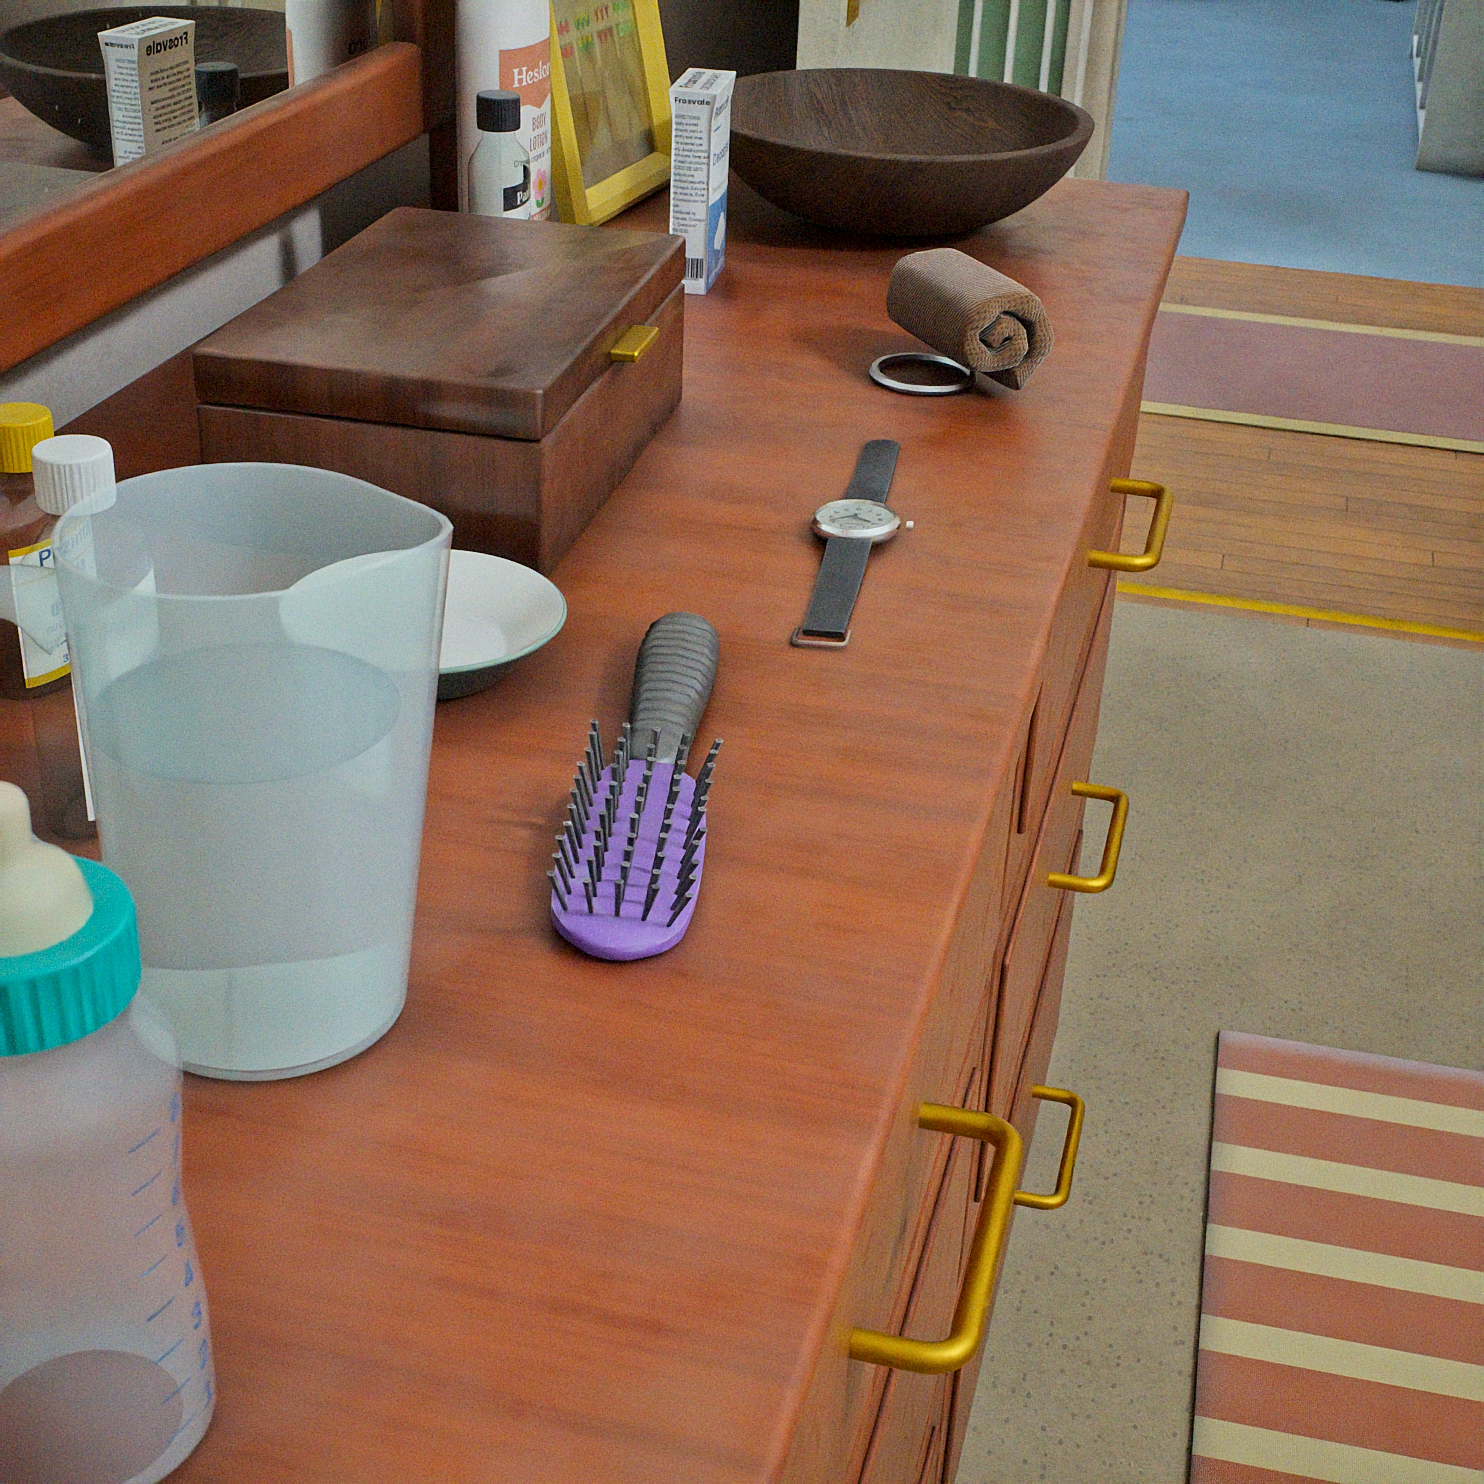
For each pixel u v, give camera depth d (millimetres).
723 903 692
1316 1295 1727
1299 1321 1700
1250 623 2855
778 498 994
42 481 666
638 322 992
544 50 1259
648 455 1035
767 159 1321
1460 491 3306
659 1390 507
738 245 1359
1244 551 3067
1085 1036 2032
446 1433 493
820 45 1831
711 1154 583
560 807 741
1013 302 1094
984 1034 1102
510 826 729
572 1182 571
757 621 877
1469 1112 1943
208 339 895
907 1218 797
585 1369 512
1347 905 2253
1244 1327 1692
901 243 1378
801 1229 558
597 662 839
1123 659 2745
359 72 1179
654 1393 506
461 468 881
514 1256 545
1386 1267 1759
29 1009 412
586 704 808
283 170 1102
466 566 862
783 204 1362
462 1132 587
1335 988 2119
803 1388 512
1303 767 2513
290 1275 536
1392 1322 1704
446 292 965
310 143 1127
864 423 1085
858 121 1493
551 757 771
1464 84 5032
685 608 886
